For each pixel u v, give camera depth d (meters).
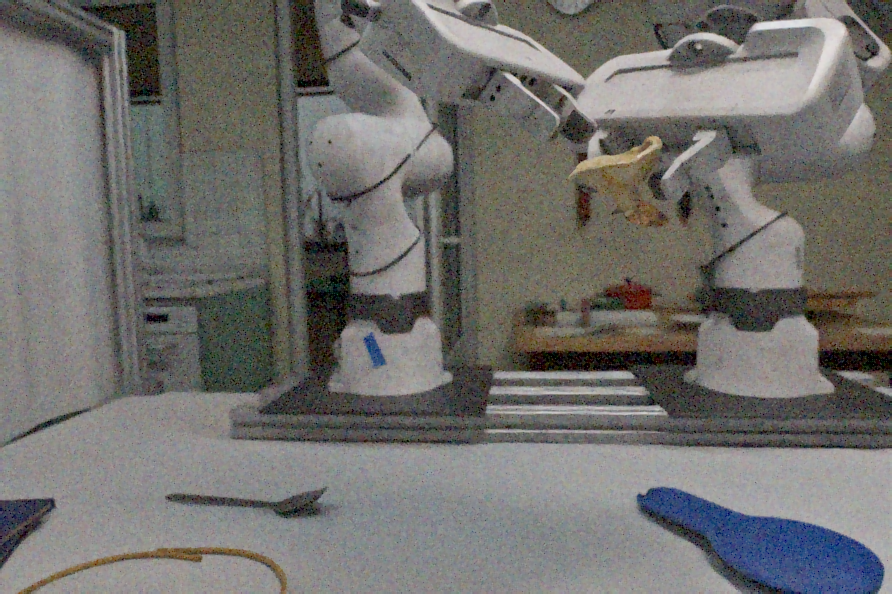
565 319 2.158
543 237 2.714
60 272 1.002
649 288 2.481
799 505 0.617
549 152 2.677
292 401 0.876
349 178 0.832
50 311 0.984
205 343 2.298
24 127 0.934
